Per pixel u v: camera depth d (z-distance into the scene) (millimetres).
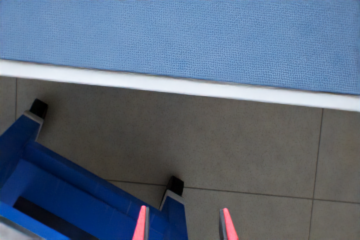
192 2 476
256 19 480
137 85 490
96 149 1107
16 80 1082
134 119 1100
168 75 485
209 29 480
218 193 1129
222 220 263
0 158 786
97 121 1099
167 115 1101
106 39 479
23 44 477
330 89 491
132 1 474
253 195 1131
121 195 913
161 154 1113
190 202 1130
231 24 480
